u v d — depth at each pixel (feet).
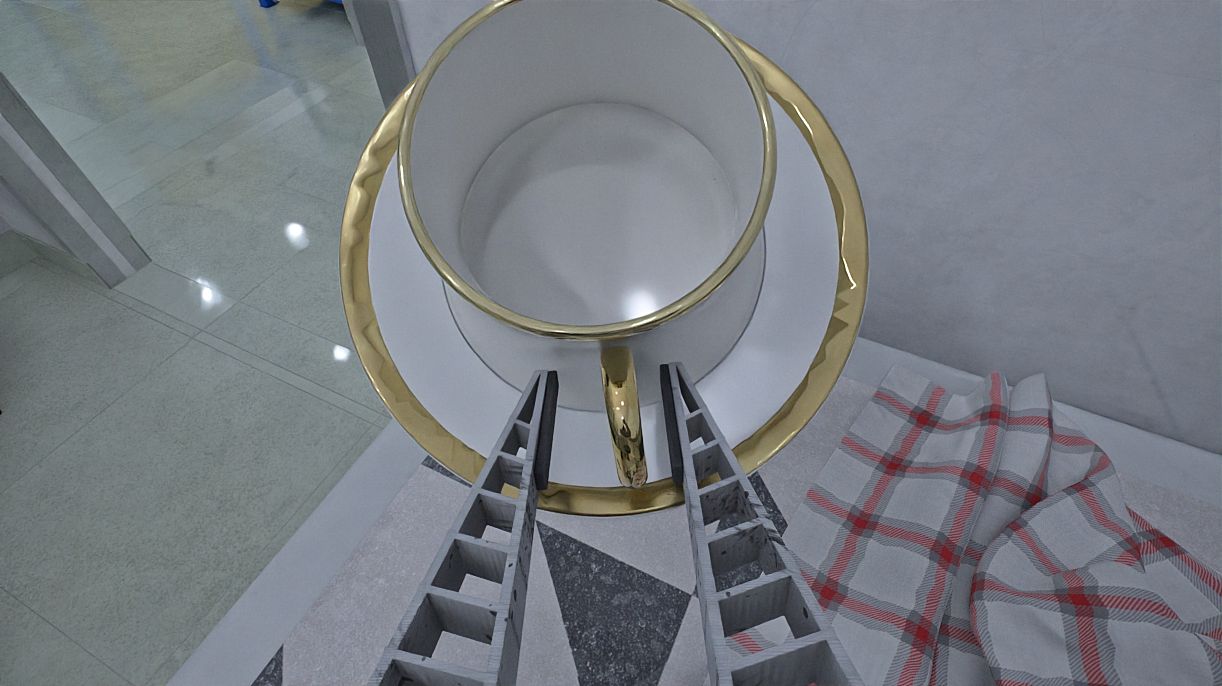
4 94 4.250
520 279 0.498
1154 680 0.778
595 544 1.030
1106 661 0.812
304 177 6.487
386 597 0.971
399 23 1.771
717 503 0.328
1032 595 0.865
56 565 3.742
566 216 0.504
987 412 1.103
